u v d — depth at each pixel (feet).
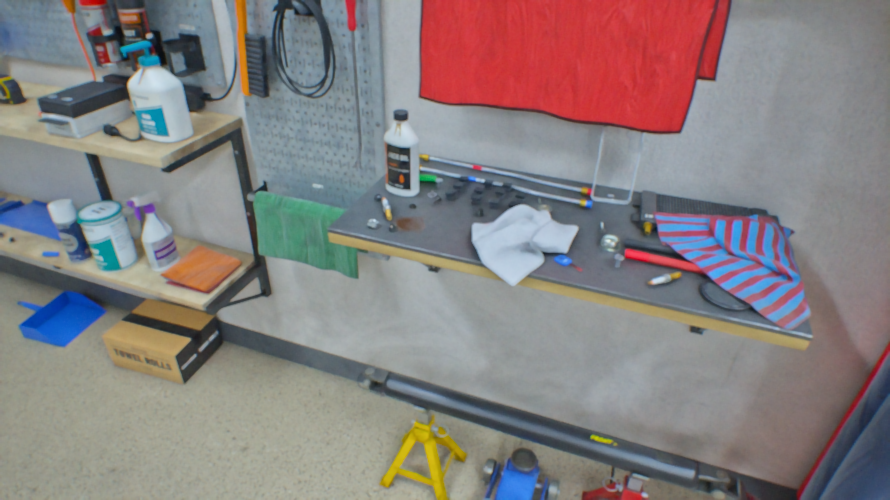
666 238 3.479
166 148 4.342
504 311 5.058
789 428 4.622
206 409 5.944
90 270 5.542
